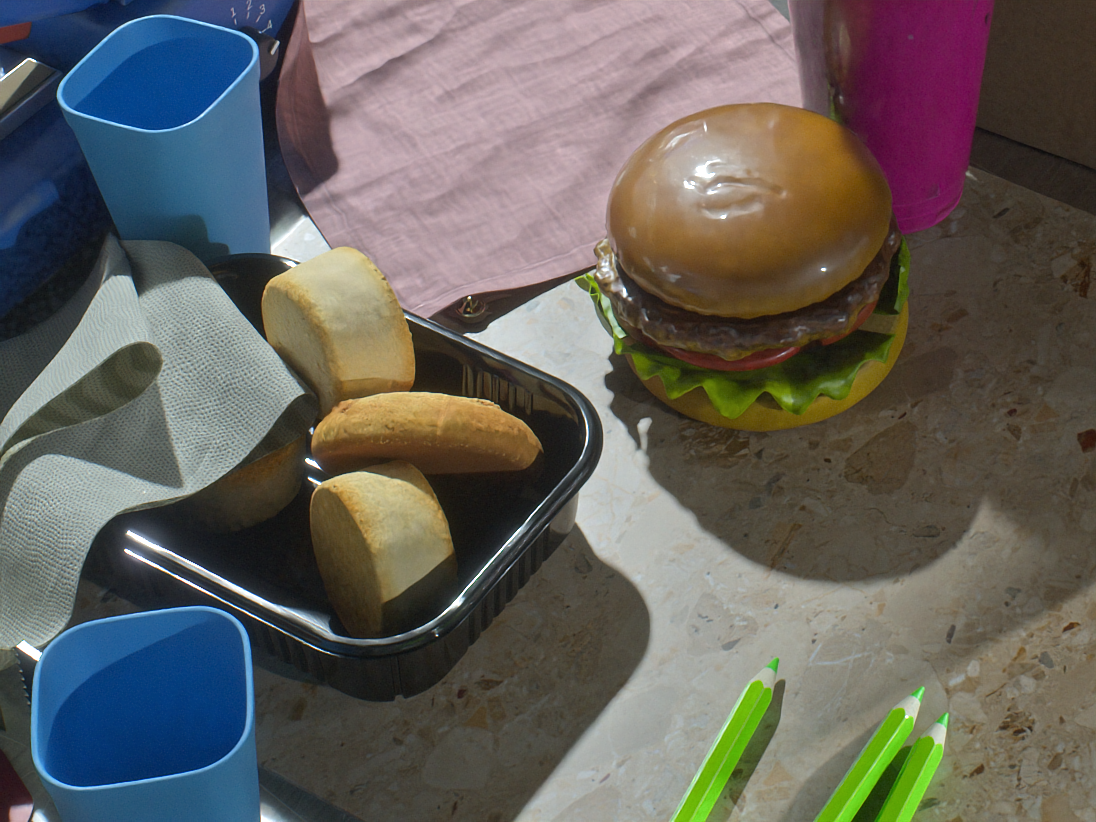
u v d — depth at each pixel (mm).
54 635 1008
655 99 1266
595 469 1108
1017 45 1217
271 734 1017
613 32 1301
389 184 1227
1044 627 1048
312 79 1271
